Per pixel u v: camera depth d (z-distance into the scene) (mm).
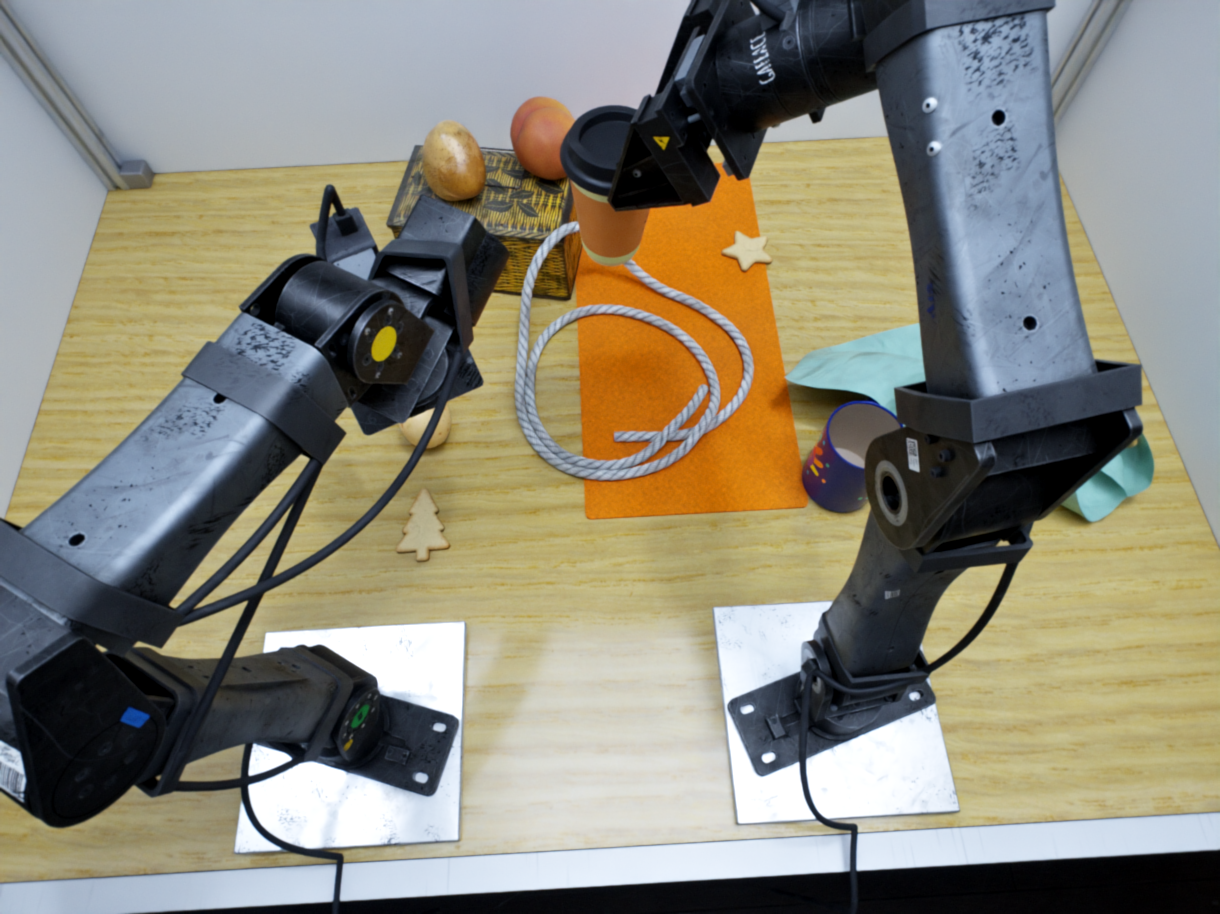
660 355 924
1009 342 336
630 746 733
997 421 326
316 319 404
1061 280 339
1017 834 697
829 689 614
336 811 702
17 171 894
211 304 973
